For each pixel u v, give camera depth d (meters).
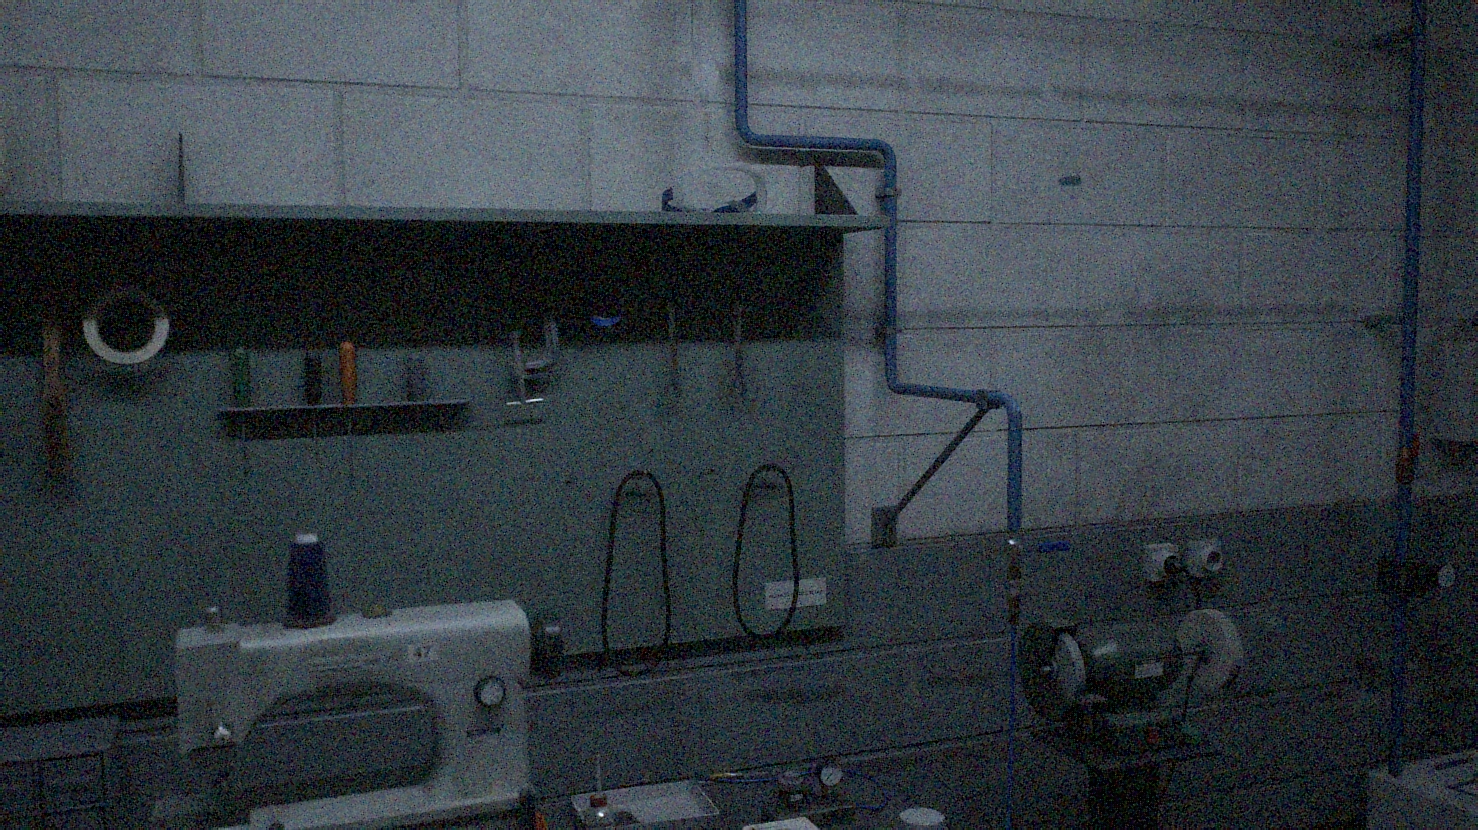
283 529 2.014
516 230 2.112
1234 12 2.628
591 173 2.173
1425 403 2.896
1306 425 2.776
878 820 2.129
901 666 2.461
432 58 2.067
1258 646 2.771
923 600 2.464
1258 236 2.691
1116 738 2.266
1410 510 2.751
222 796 1.713
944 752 2.506
